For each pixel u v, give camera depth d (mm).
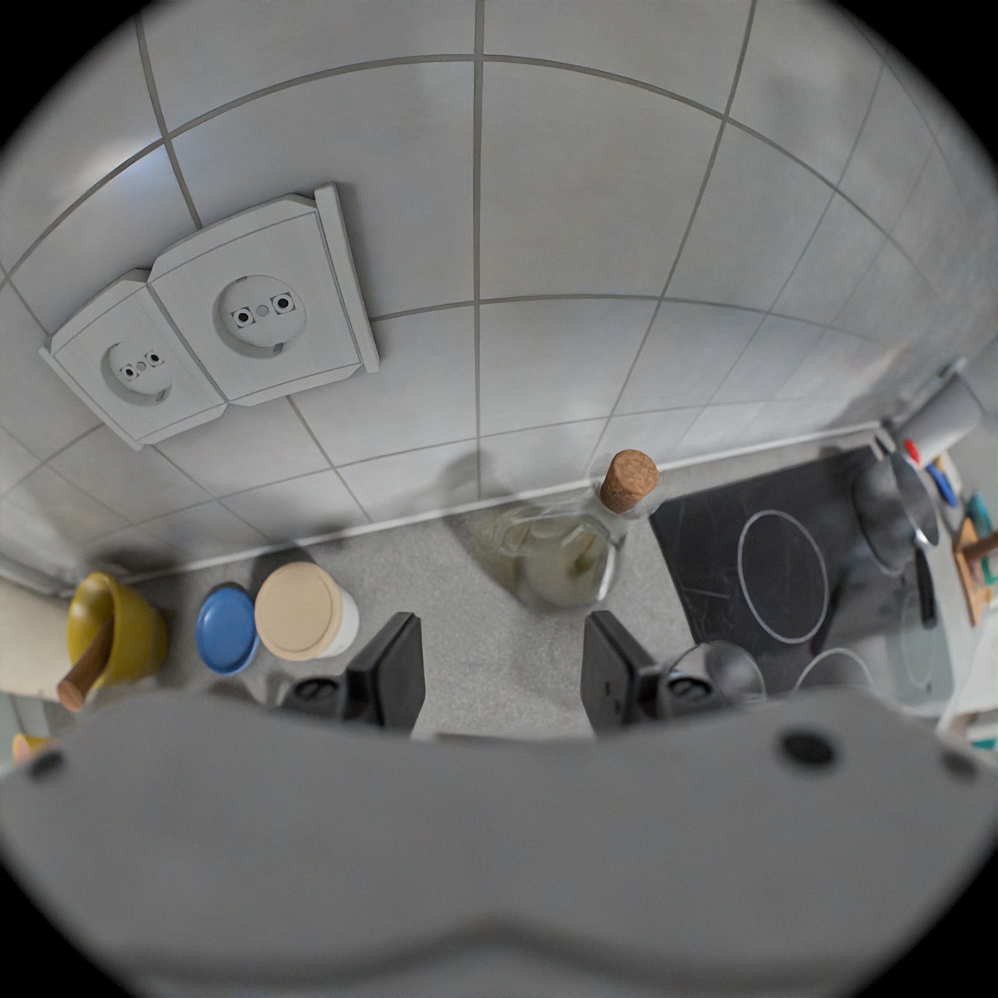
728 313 159
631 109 61
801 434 366
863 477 323
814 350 200
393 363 152
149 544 213
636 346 177
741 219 102
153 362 97
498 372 175
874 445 398
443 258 111
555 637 262
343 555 287
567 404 214
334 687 59
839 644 242
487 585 280
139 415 107
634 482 138
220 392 121
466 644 258
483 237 106
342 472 217
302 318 114
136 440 117
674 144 73
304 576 223
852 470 354
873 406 345
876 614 253
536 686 245
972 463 337
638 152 77
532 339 160
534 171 84
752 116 52
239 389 124
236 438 158
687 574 281
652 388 216
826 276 128
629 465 142
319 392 153
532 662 253
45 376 63
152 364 97
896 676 212
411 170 77
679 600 277
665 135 69
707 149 72
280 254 82
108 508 156
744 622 260
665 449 306
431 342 147
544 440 245
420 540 296
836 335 183
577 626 267
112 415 98
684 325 166
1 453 63
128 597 191
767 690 229
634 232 111
